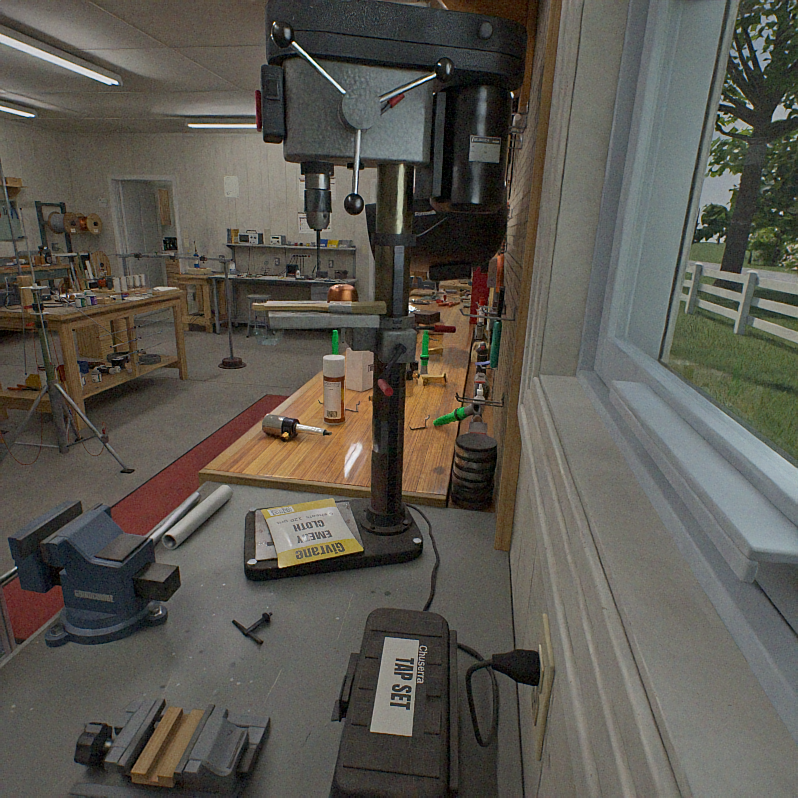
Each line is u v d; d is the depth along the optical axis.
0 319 3.700
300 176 7.129
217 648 0.749
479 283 3.254
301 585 0.886
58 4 3.011
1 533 2.567
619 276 0.642
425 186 0.845
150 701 0.600
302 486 1.201
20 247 6.937
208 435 3.835
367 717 0.565
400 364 0.915
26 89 5.035
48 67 4.276
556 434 0.544
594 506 0.389
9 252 6.784
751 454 0.310
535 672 0.490
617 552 0.333
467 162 0.810
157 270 8.775
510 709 0.668
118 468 3.279
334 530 0.975
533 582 0.643
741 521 0.252
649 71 0.575
